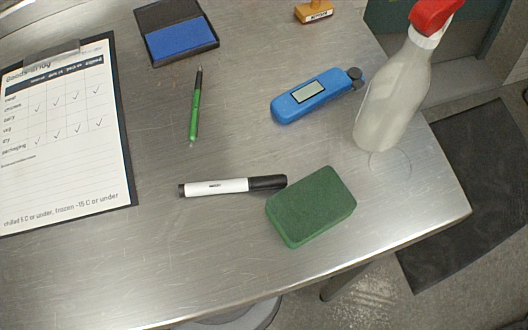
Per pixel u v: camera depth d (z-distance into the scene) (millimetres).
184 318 456
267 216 516
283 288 476
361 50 643
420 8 350
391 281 1357
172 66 620
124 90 599
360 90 606
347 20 673
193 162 547
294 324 1291
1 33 651
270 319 1209
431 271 1365
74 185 523
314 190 497
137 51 633
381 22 1409
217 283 476
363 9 1012
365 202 526
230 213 516
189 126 572
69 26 664
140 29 650
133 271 479
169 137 563
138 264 483
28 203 508
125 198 517
